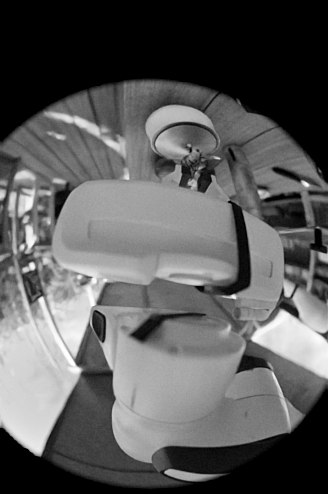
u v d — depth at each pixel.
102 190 0.071
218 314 2.899
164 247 0.073
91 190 0.070
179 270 0.067
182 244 0.073
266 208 0.935
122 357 0.059
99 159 0.806
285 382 0.590
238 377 0.091
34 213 0.737
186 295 3.769
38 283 1.199
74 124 0.228
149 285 4.732
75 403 1.023
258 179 0.197
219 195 0.083
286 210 0.728
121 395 0.055
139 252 0.064
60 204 1.394
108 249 0.063
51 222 1.058
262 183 0.209
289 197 0.642
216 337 0.055
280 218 0.895
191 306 3.256
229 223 0.073
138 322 0.081
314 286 0.564
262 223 0.076
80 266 0.059
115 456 0.313
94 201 0.070
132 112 0.054
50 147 0.350
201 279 0.072
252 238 0.074
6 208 0.362
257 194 0.132
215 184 0.086
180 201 0.072
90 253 0.059
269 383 0.056
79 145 0.498
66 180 0.983
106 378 1.680
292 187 0.127
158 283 4.698
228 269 0.059
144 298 4.018
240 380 0.084
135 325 0.077
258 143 0.059
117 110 0.234
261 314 0.084
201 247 0.074
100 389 1.404
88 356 2.152
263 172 0.150
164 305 3.509
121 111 0.232
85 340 2.414
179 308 3.258
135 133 0.107
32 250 0.832
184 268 0.060
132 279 0.069
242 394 0.061
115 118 0.298
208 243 0.074
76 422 0.690
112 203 0.070
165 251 0.070
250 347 1.748
